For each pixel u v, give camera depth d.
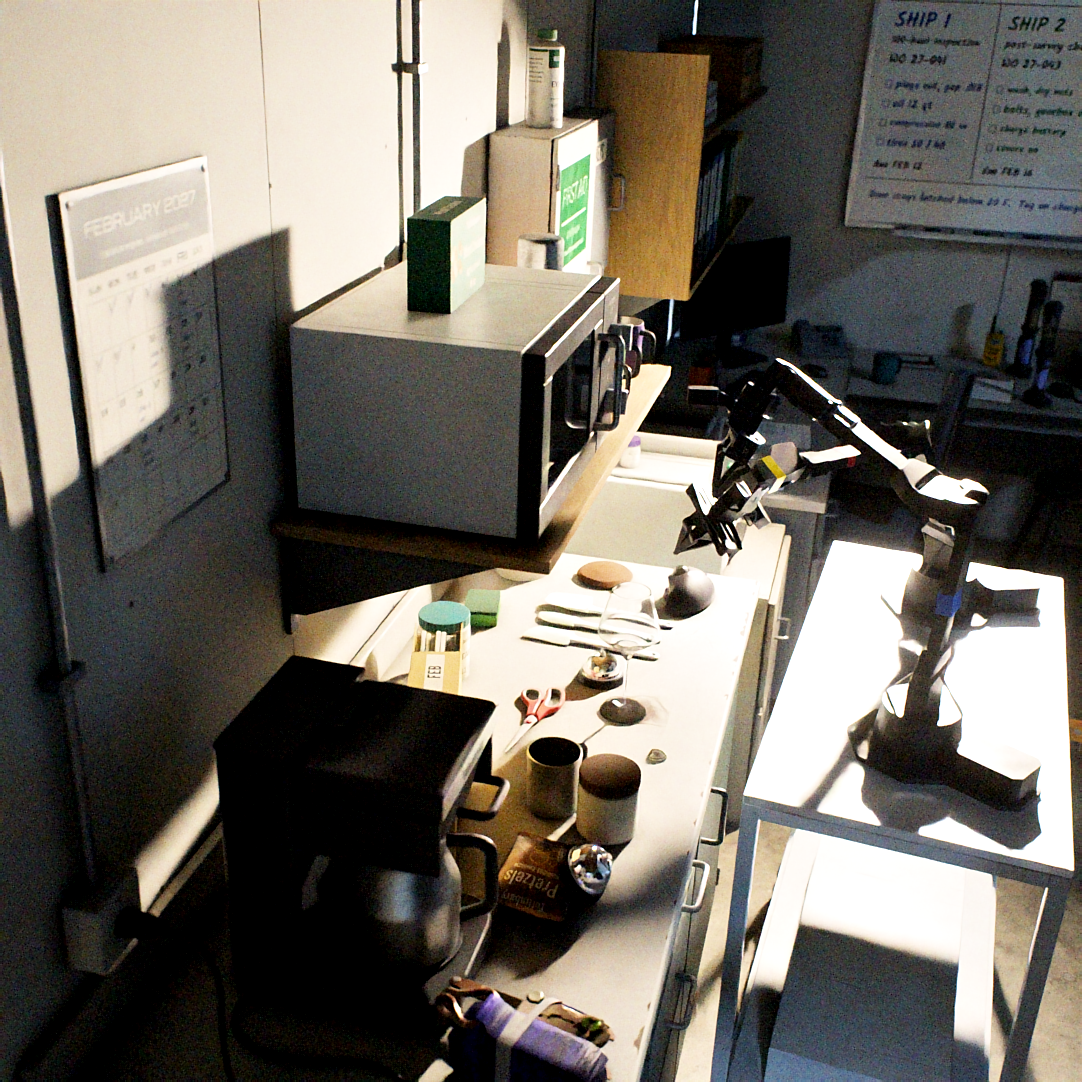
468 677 2.273
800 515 3.577
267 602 1.809
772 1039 2.335
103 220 1.290
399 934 1.521
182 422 1.495
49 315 1.237
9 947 1.323
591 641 2.391
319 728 1.465
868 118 4.676
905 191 4.743
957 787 1.991
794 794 1.967
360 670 1.579
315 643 2.005
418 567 1.787
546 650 2.371
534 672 2.297
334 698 1.517
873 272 4.904
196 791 1.679
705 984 2.897
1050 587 2.658
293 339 1.685
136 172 1.347
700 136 3.272
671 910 1.739
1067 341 4.829
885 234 4.838
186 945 1.647
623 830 1.851
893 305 4.934
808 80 4.693
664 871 1.812
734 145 4.125
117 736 1.467
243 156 1.564
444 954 1.568
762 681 3.250
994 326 4.770
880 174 4.741
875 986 2.465
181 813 1.647
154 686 1.533
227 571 1.676
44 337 1.234
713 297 4.618
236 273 1.587
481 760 1.588
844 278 4.939
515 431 1.657
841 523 4.105
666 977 1.984
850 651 2.381
